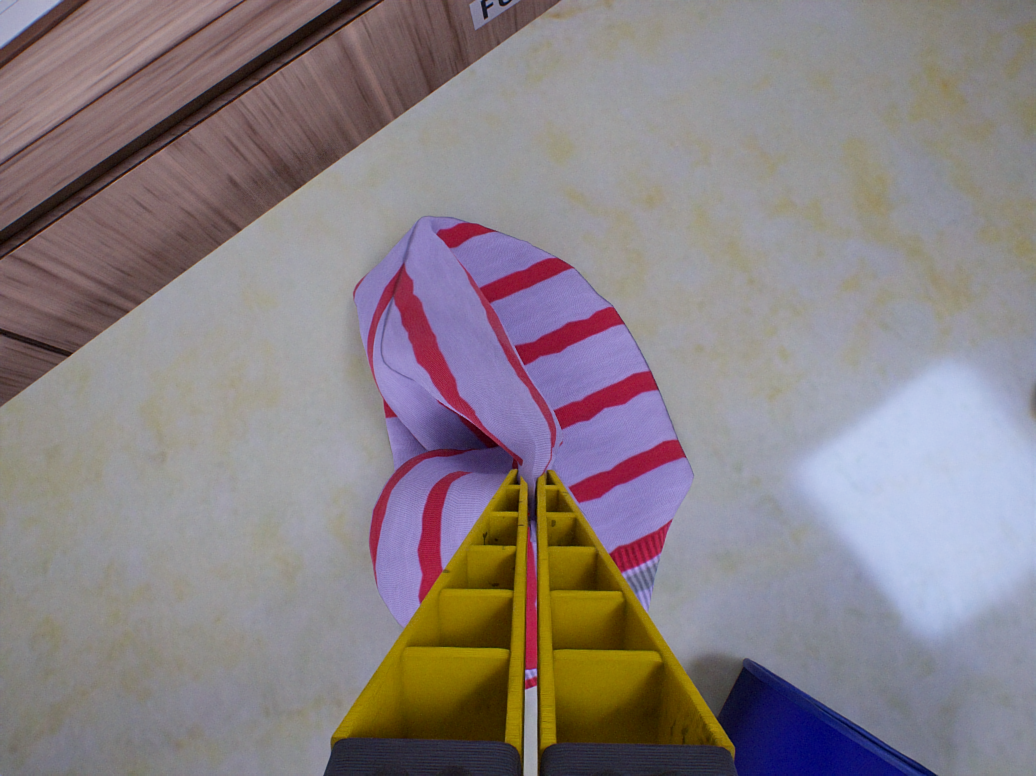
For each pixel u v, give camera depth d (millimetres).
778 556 224
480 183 262
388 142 270
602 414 237
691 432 235
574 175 259
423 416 220
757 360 237
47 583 249
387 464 244
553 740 72
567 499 142
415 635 94
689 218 250
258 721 231
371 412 249
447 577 109
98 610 245
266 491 247
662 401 237
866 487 225
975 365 229
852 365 234
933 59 252
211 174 361
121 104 285
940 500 222
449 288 218
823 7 262
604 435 235
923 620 215
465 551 118
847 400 231
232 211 395
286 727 230
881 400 230
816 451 229
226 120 337
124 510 252
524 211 258
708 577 225
